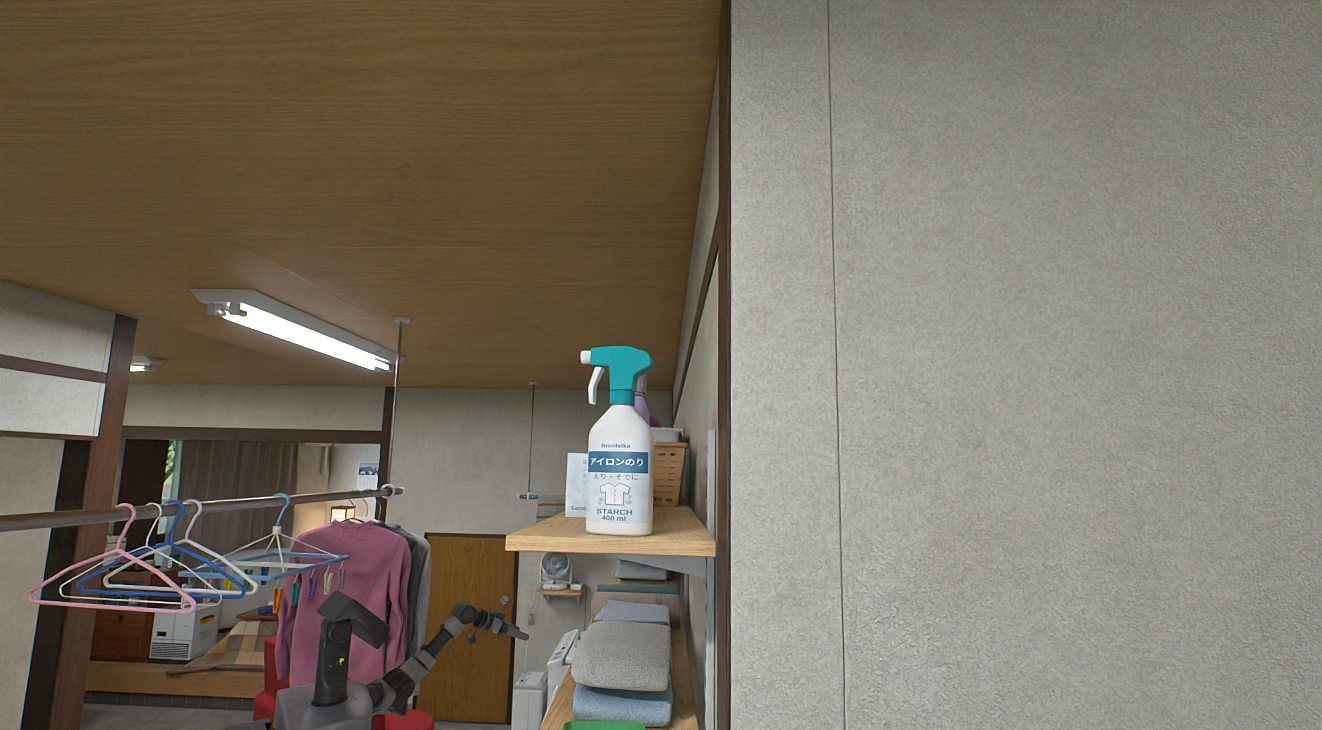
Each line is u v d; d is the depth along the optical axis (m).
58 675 2.234
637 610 1.284
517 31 0.811
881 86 0.663
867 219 0.642
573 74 0.897
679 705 0.940
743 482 0.611
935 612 0.583
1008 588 0.583
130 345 2.513
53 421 2.205
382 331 2.674
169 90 0.959
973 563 0.588
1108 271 0.621
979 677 0.573
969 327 0.620
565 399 4.493
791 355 0.626
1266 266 0.613
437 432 4.509
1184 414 0.597
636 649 0.909
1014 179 0.640
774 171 0.656
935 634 0.581
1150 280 0.617
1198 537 0.580
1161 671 0.565
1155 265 0.619
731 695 0.584
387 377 4.100
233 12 0.789
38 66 0.907
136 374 4.234
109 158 1.182
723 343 0.664
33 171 1.243
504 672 4.233
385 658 2.105
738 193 0.654
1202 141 0.635
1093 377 0.607
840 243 0.640
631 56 0.855
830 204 0.647
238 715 4.240
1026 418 0.605
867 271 0.634
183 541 1.341
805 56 0.673
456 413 4.522
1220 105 0.639
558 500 4.010
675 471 1.207
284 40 0.839
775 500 0.606
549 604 4.289
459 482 4.447
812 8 0.681
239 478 6.495
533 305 2.187
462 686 4.235
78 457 2.349
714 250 0.818
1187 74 0.646
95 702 4.383
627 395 0.696
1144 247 0.622
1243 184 0.626
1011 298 0.622
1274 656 0.562
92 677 4.390
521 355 3.176
